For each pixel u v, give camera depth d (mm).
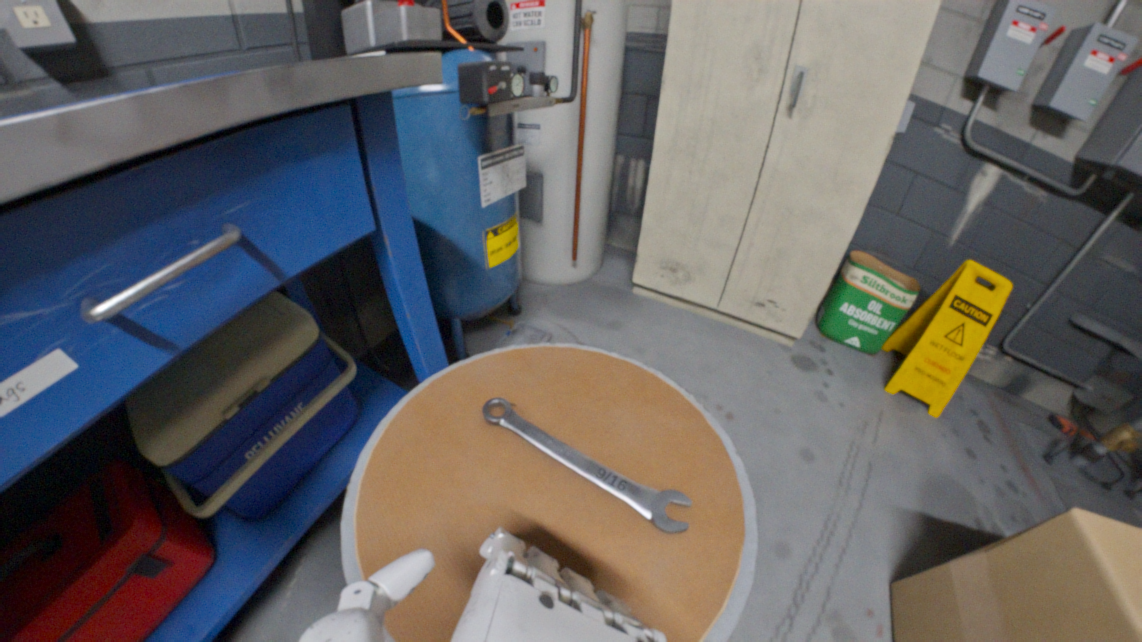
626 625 100
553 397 317
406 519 218
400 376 1093
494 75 543
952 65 678
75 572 200
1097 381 795
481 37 688
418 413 292
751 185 1011
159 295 164
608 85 1043
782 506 804
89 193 105
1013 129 663
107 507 275
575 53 798
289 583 556
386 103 306
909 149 927
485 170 762
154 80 327
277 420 498
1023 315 941
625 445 282
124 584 250
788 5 630
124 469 331
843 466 888
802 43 678
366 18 489
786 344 1323
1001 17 480
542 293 1497
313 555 621
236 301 228
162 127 120
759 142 916
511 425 283
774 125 862
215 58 403
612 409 310
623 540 221
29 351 91
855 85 675
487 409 291
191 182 163
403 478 243
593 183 1273
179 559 337
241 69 460
